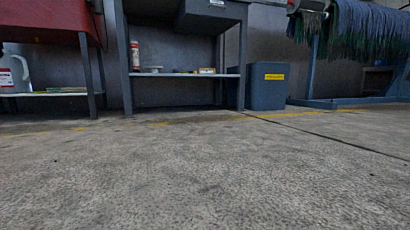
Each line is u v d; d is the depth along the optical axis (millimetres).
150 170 505
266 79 1550
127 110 1295
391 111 1568
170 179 457
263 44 2237
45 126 1045
